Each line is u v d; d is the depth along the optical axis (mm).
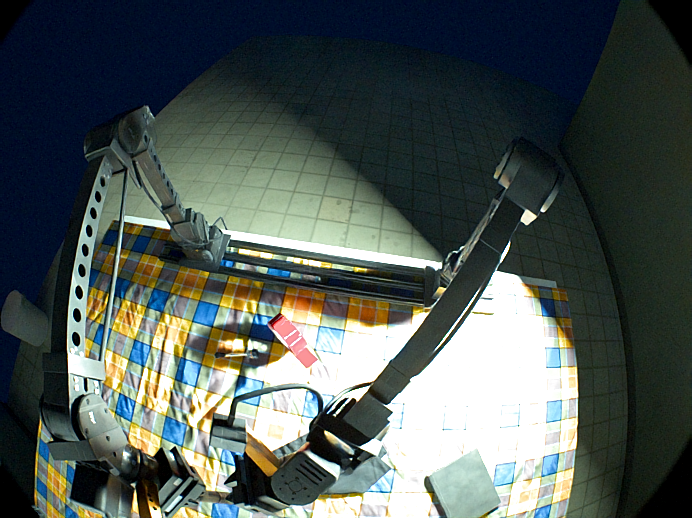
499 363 727
